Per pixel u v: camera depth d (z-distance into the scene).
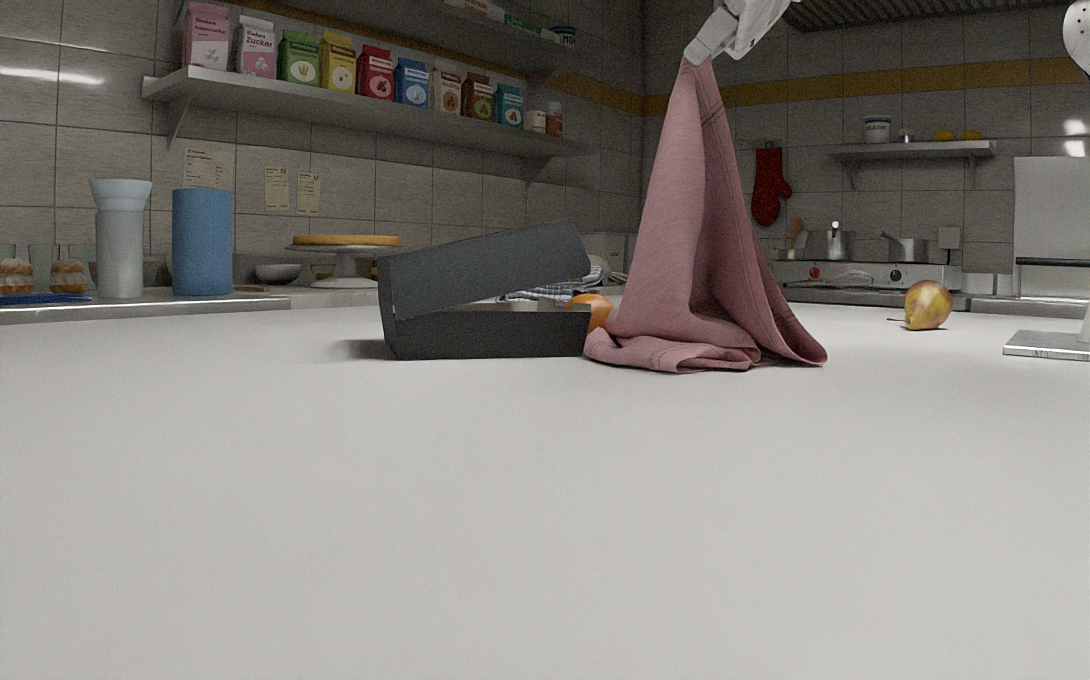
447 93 2.329
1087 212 2.325
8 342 0.645
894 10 2.654
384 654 0.140
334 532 0.206
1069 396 0.448
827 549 0.198
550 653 0.143
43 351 0.585
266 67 1.819
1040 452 0.301
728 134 0.597
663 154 0.596
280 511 0.221
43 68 1.565
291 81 1.871
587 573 0.183
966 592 0.166
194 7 1.686
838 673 0.133
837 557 0.192
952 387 0.485
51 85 1.586
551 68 2.830
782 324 0.641
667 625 0.155
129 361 0.539
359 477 0.262
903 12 2.658
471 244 0.589
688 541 0.206
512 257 0.597
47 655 0.127
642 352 0.547
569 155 2.878
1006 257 2.609
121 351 0.599
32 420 0.326
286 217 2.146
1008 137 2.567
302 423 0.347
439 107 2.310
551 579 0.179
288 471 0.265
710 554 0.196
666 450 0.311
